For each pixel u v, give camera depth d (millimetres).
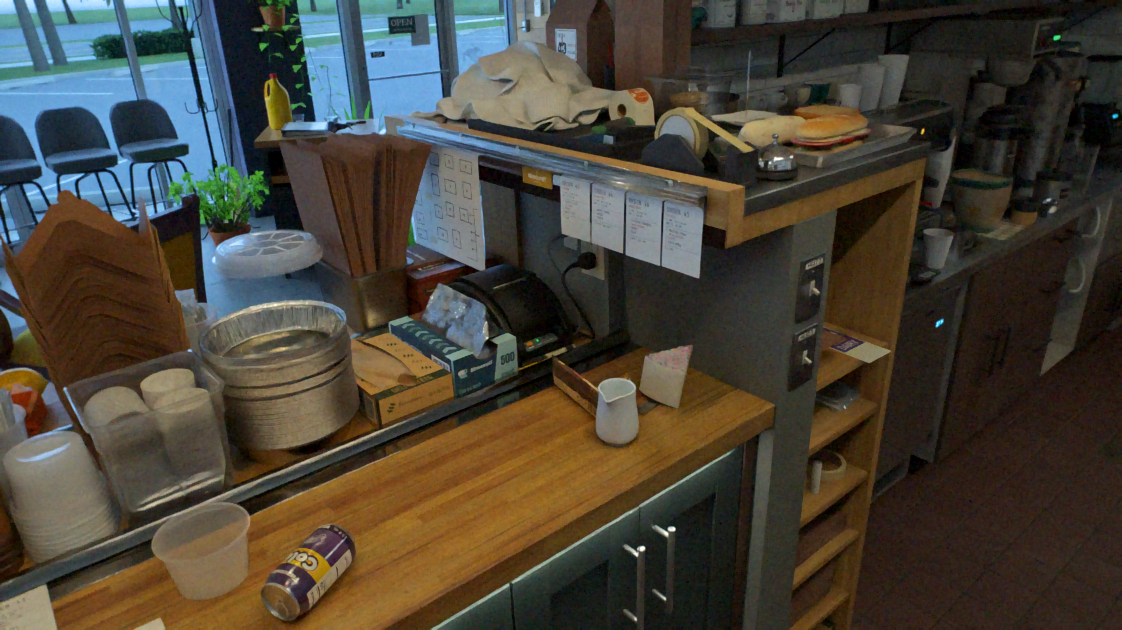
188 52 5574
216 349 1261
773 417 1395
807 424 1487
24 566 1054
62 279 1121
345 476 1223
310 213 1682
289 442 1222
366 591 990
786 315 1319
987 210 2681
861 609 2337
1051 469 2949
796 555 1718
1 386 1422
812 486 1698
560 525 1097
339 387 1256
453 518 1119
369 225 1626
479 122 1643
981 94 3157
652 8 1754
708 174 1251
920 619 2293
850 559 1884
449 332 1513
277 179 4881
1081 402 3388
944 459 3031
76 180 5334
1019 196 2944
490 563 1030
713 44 2413
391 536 1087
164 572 1034
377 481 1208
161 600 987
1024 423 3249
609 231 1338
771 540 1535
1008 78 2846
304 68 6424
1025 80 2854
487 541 1070
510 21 7751
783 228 1269
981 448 3094
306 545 976
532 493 1167
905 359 2404
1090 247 3389
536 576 1142
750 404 1386
